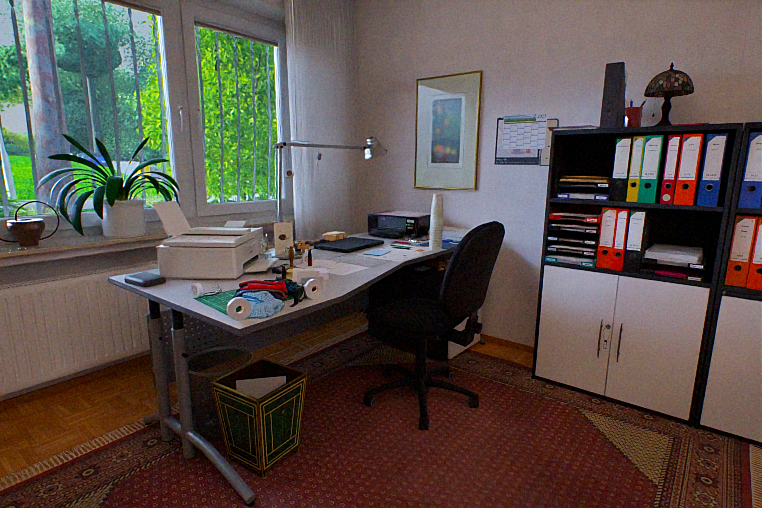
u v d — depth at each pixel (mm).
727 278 2003
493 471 1831
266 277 1986
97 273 2429
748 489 1739
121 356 2578
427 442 2020
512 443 2017
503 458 1913
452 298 1948
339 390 2479
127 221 2490
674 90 2063
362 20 3477
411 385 2341
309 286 1651
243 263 2011
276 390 1730
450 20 3024
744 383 1998
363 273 2073
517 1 2733
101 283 2443
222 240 1940
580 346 2426
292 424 1868
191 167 3016
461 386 2535
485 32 2887
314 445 1992
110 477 1779
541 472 1828
